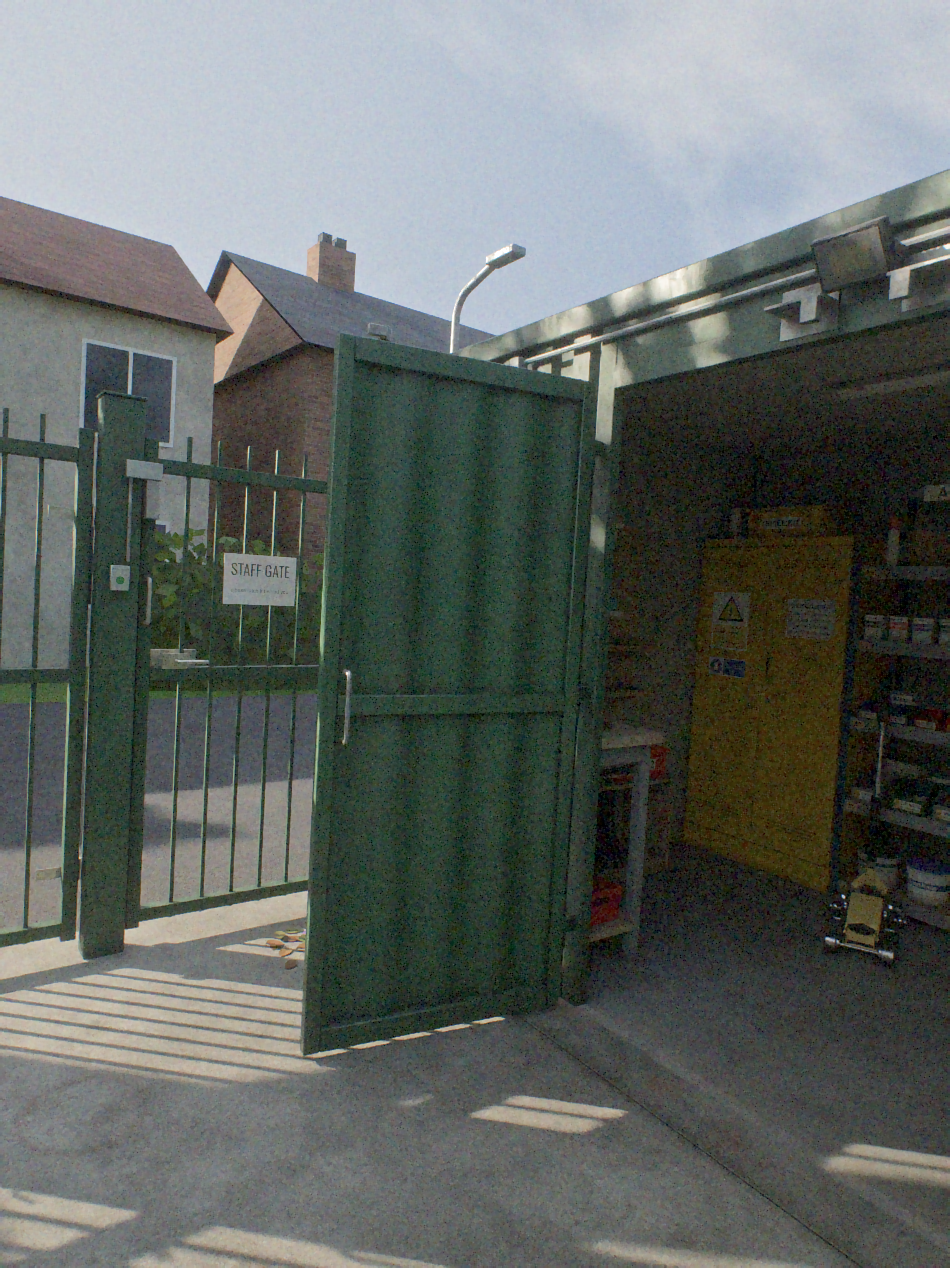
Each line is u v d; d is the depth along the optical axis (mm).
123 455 2844
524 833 2652
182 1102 2133
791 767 4150
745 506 4883
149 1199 1797
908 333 2584
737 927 3499
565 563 2640
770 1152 2068
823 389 3293
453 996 2574
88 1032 2431
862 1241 1792
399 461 2370
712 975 3032
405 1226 1761
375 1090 2230
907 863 3714
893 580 4061
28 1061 2272
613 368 2659
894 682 4181
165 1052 2352
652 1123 2156
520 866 2653
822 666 4025
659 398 3589
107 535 2831
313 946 2328
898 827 4165
